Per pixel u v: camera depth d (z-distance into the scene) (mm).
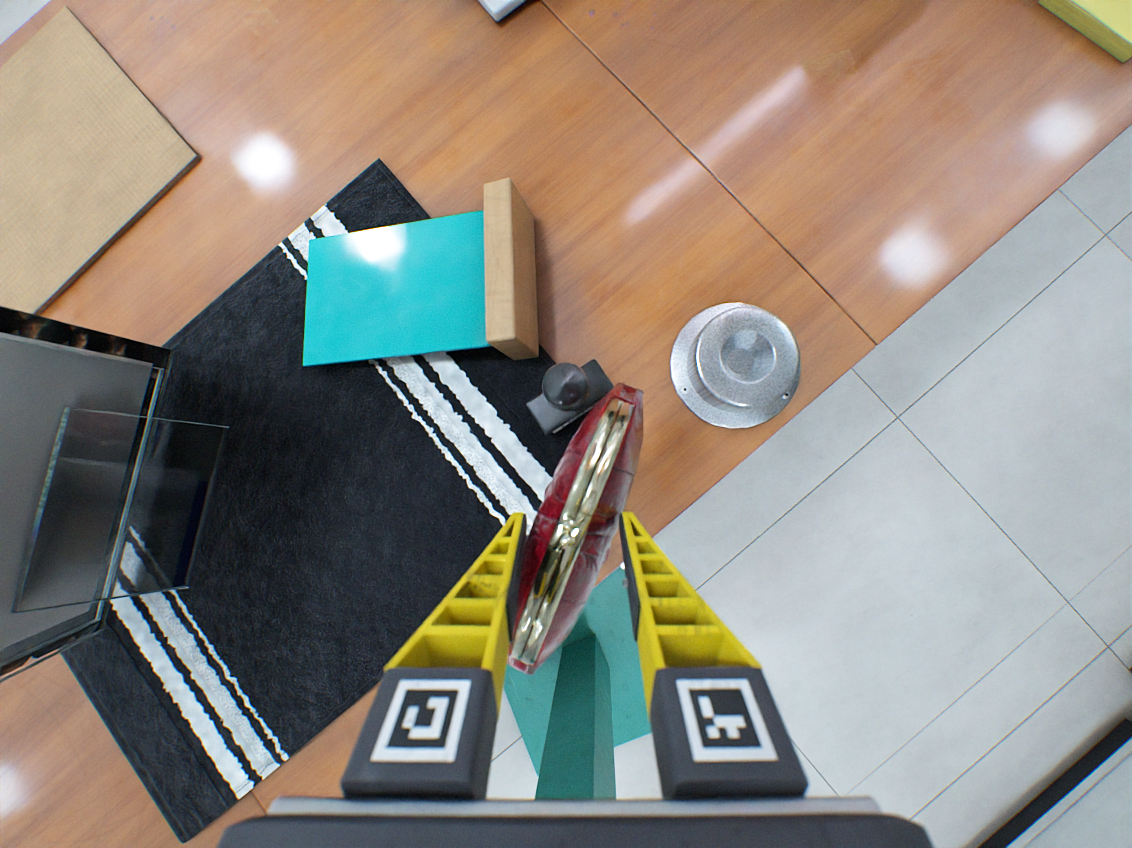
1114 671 1062
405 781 76
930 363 1152
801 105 308
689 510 1165
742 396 267
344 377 310
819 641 1117
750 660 97
